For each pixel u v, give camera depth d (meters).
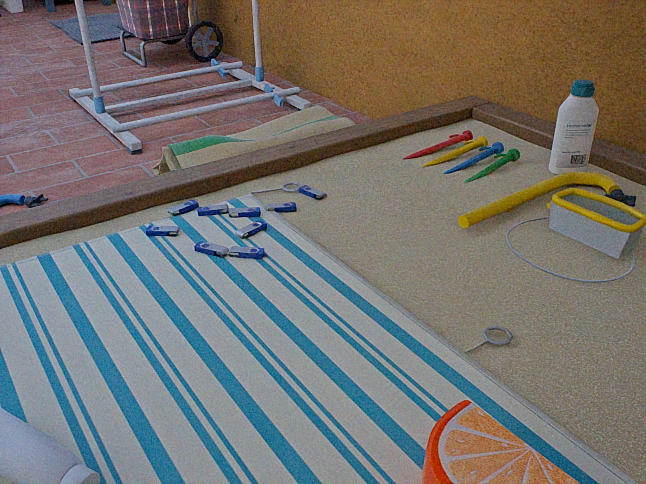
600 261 0.974
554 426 0.685
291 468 0.643
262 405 0.719
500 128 1.455
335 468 0.642
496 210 1.078
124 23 2.600
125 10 2.523
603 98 1.318
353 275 0.943
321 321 0.850
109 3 3.736
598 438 0.676
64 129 1.959
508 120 1.432
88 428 0.694
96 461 0.655
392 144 1.392
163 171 1.563
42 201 1.525
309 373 0.763
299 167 1.299
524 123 1.410
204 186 1.194
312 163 1.313
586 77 1.336
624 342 0.807
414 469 0.640
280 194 1.187
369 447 0.665
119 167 1.702
